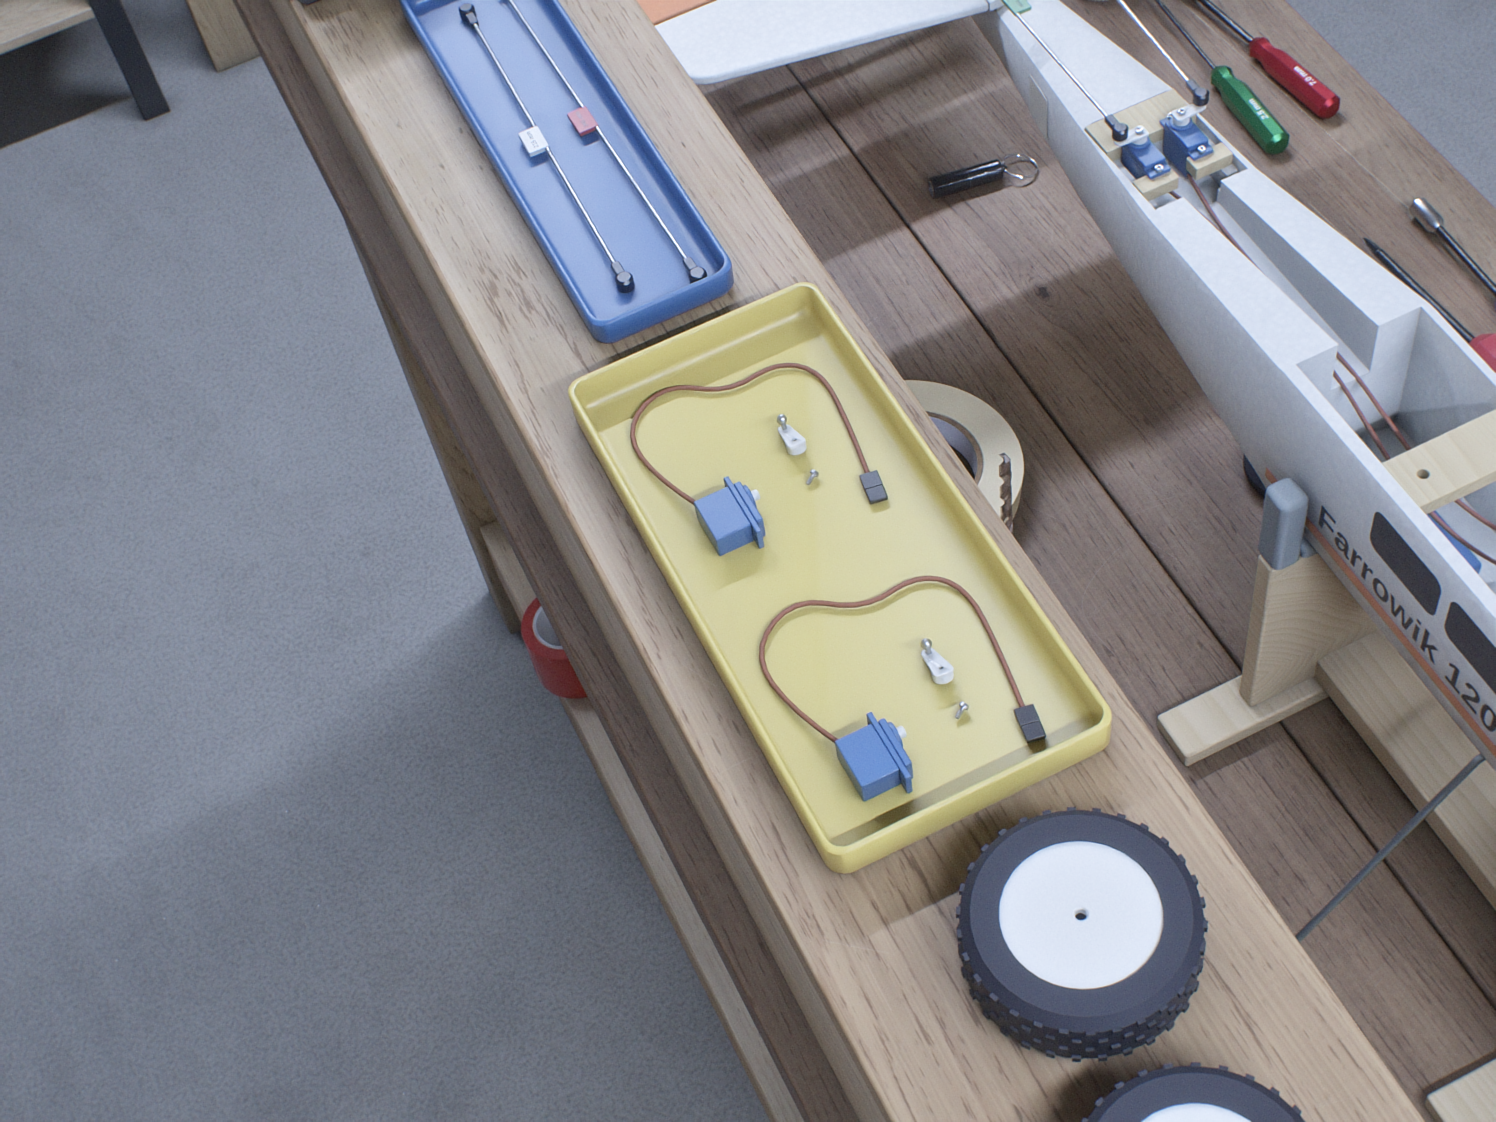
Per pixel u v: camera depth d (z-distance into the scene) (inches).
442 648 91.09
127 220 108.94
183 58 115.90
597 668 47.04
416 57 41.72
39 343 104.56
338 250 105.87
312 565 94.53
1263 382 38.30
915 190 54.42
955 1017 28.88
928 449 33.59
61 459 99.95
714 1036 79.37
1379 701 42.94
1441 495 35.49
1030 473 48.76
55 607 94.86
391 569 93.88
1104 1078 28.14
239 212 108.31
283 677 91.19
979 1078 28.34
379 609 92.69
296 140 110.96
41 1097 81.14
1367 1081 27.70
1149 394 49.69
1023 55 44.41
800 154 55.67
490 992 81.48
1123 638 45.89
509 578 83.06
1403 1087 39.51
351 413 99.49
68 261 107.69
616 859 84.18
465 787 86.93
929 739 31.31
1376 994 40.61
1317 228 39.76
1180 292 40.53
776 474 34.51
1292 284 40.20
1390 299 38.16
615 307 37.06
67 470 99.51
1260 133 53.45
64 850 87.43
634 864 83.96
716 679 32.49
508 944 82.58
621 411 35.67
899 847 30.24
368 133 40.60
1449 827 41.18
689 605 32.39
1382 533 36.36
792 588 33.16
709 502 33.68
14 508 98.53
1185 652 45.51
